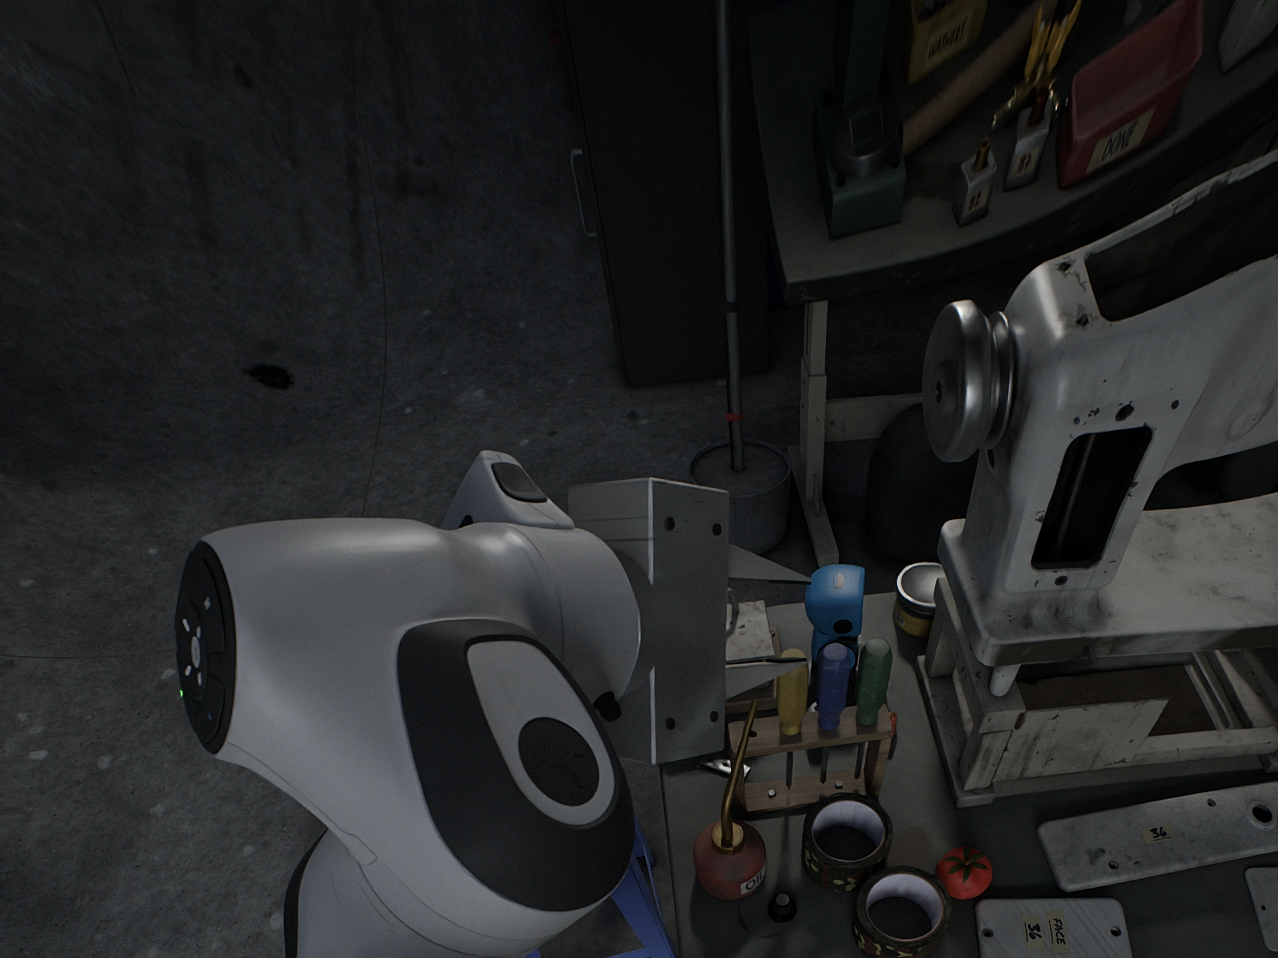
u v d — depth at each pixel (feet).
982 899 2.753
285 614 0.755
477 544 0.968
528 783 0.834
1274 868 2.773
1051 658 2.349
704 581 1.302
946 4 5.077
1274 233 1.820
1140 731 2.681
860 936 2.655
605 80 6.702
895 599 3.268
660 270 7.451
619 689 1.185
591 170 6.952
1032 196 4.663
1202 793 2.874
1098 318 1.634
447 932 0.917
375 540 0.843
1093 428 1.727
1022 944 2.667
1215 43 4.751
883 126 4.654
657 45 6.645
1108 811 2.856
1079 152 4.560
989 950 2.664
